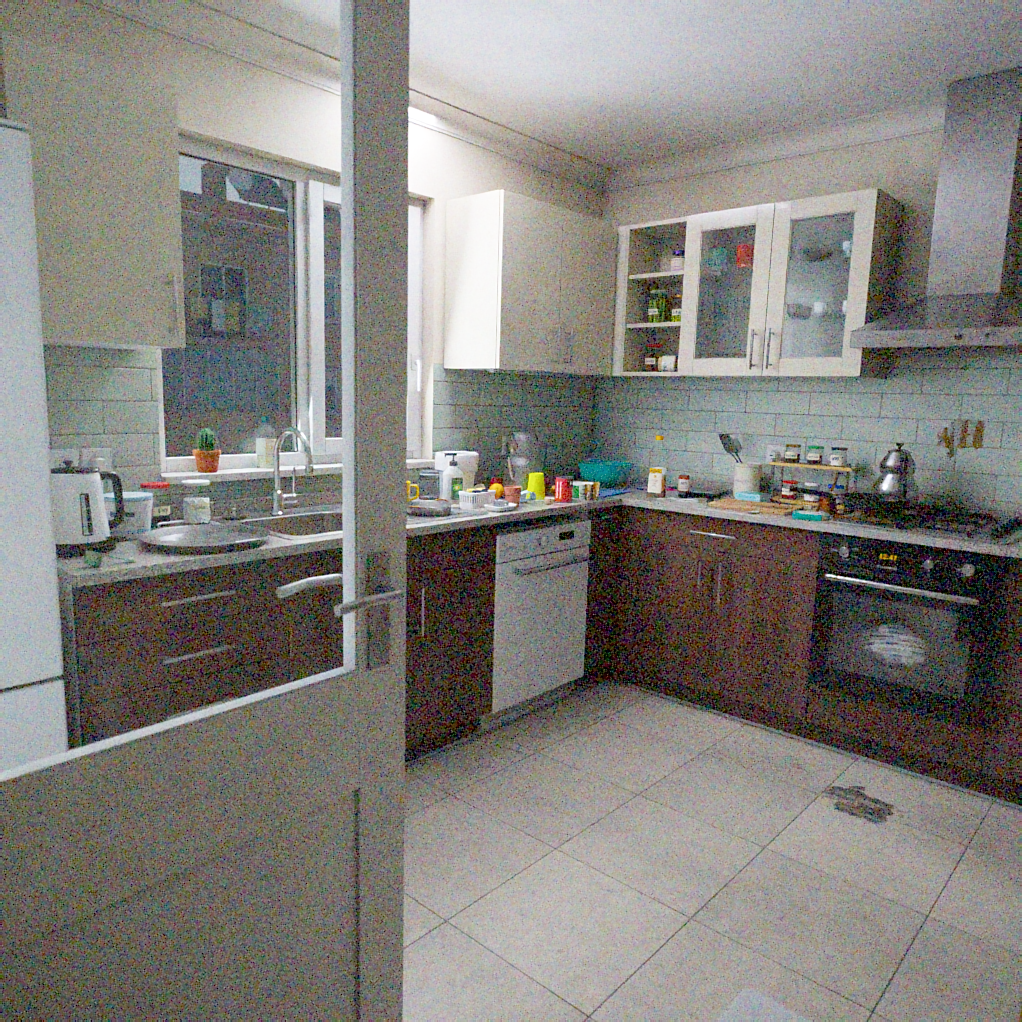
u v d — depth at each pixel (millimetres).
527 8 2363
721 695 3292
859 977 1850
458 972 1831
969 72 2729
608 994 1776
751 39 2526
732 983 1820
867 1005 1764
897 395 3257
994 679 2606
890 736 2848
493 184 3515
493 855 2300
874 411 3323
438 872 2211
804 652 3033
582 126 3381
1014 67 2679
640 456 4122
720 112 3173
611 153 3744
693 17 2391
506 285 3182
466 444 3592
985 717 2653
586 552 3393
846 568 2868
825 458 3480
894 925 2038
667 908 2081
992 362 3019
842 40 2515
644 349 3909
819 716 3018
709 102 3069
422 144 3190
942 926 2040
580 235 3496
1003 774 2616
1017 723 2574
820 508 3154
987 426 3051
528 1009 1726
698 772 2847
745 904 2107
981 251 2802
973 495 3106
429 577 2717
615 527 3550
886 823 2535
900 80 2812
